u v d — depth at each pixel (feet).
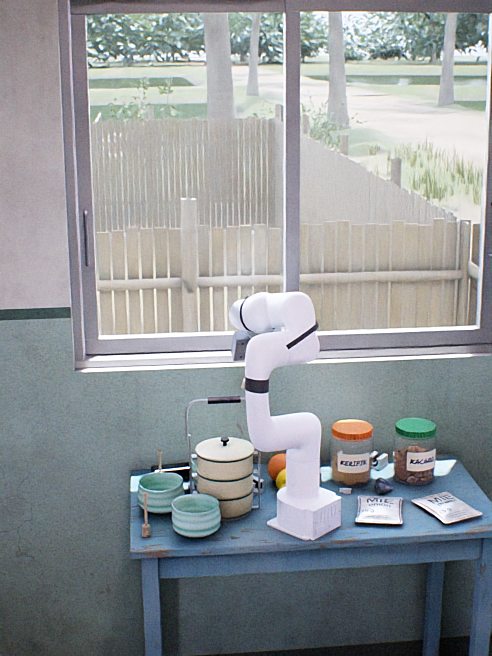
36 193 8.574
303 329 7.706
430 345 9.416
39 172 8.529
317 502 7.972
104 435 9.207
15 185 8.538
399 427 8.814
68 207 8.730
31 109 8.384
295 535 7.951
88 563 9.532
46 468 9.238
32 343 8.916
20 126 8.412
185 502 8.130
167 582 9.664
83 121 8.689
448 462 9.314
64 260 8.749
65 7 8.285
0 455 9.163
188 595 9.723
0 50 8.232
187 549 7.781
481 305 9.357
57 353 8.962
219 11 8.553
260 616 9.860
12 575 9.492
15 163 8.490
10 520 9.341
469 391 9.439
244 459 8.133
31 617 9.629
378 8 8.555
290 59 8.602
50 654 9.756
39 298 8.816
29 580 9.522
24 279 8.759
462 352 9.434
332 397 9.322
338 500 8.052
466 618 10.101
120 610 9.697
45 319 8.871
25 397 9.041
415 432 8.704
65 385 9.047
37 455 9.197
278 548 7.852
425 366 9.330
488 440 9.593
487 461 9.651
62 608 9.634
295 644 9.985
